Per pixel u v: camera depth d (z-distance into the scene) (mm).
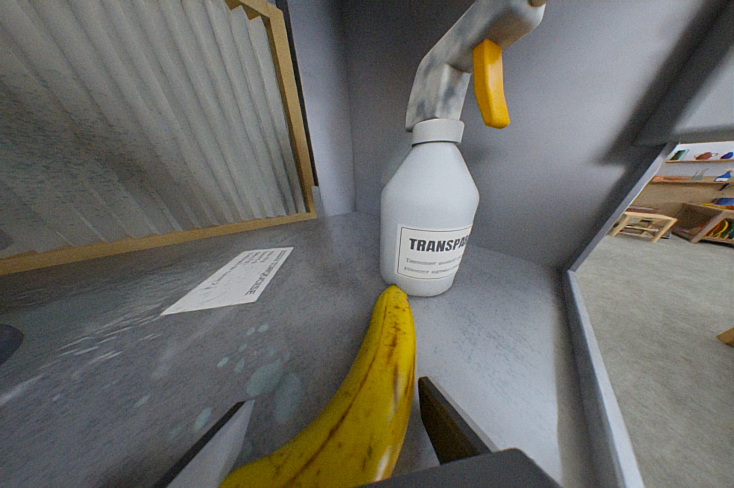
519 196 222
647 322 910
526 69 181
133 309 145
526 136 198
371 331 104
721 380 652
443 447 59
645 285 1224
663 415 554
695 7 116
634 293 1137
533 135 194
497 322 137
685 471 448
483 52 84
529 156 202
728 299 1093
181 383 95
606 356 734
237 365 104
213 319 136
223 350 113
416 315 143
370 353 88
